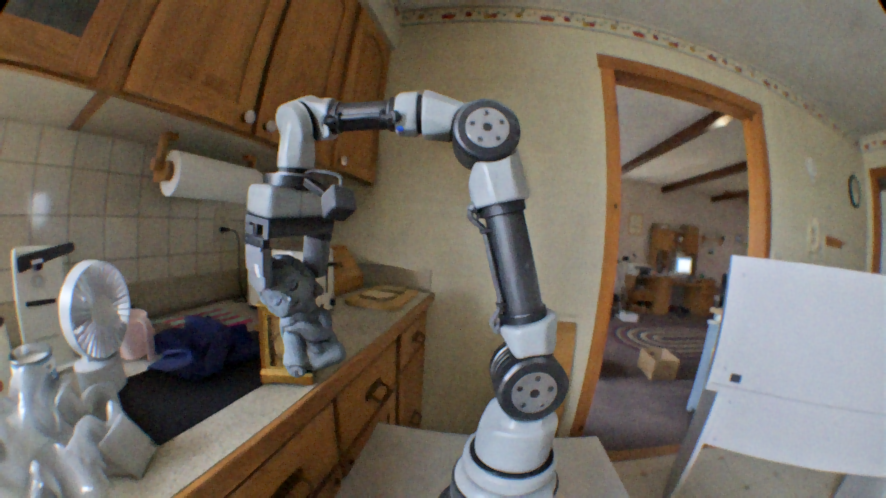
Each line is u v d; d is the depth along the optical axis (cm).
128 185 45.9
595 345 121.8
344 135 99.3
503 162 26.3
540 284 126.4
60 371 18.6
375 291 110.9
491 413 31.3
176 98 34.3
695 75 103.2
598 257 121.1
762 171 98.3
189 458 20.0
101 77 18.8
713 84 99.7
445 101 26.6
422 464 47.4
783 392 47.1
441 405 137.7
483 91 125.2
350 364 54.1
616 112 113.5
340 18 80.2
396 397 97.3
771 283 56.5
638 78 112.1
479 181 27.2
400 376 96.7
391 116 26.4
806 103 80.9
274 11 50.5
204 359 39.1
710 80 101.3
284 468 34.1
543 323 27.1
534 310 28.1
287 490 33.5
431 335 136.2
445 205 131.6
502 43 121.7
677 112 208.4
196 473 18.4
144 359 35.3
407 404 106.7
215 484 19.1
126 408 21.7
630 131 284.4
